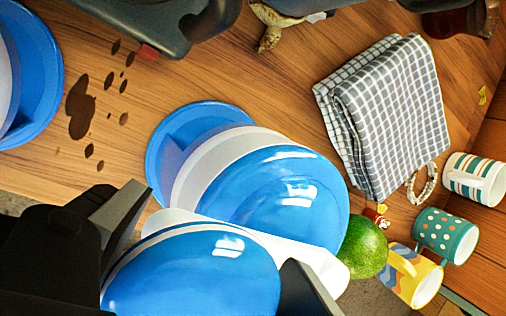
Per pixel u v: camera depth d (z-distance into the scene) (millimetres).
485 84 502
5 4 190
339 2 61
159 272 57
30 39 203
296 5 70
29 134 220
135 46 248
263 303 69
